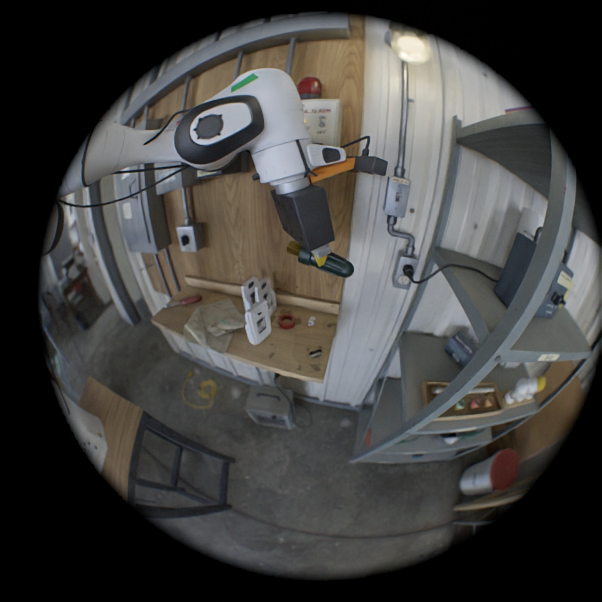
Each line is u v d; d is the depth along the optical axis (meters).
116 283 1.251
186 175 0.417
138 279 0.951
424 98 0.262
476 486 0.448
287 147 0.185
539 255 0.114
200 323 0.573
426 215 0.458
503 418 0.348
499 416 0.361
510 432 0.653
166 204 0.565
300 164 0.206
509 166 0.252
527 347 0.177
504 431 0.462
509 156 0.197
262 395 0.971
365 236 0.555
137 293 1.563
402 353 0.623
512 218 0.372
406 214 0.489
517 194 0.319
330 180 0.449
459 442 0.569
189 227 0.554
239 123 0.134
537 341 0.184
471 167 0.344
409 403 0.466
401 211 0.428
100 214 0.819
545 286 0.113
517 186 0.304
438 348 0.638
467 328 0.659
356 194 0.490
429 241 0.516
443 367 0.565
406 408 0.454
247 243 0.611
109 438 0.158
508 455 0.447
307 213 0.235
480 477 0.471
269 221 0.551
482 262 0.458
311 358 0.525
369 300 0.688
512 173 0.287
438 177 0.399
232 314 0.625
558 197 0.061
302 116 0.175
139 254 0.832
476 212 0.416
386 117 0.333
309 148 0.199
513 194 0.327
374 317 0.724
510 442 0.592
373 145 0.396
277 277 0.667
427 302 0.638
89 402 0.191
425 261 0.556
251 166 0.454
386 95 0.288
